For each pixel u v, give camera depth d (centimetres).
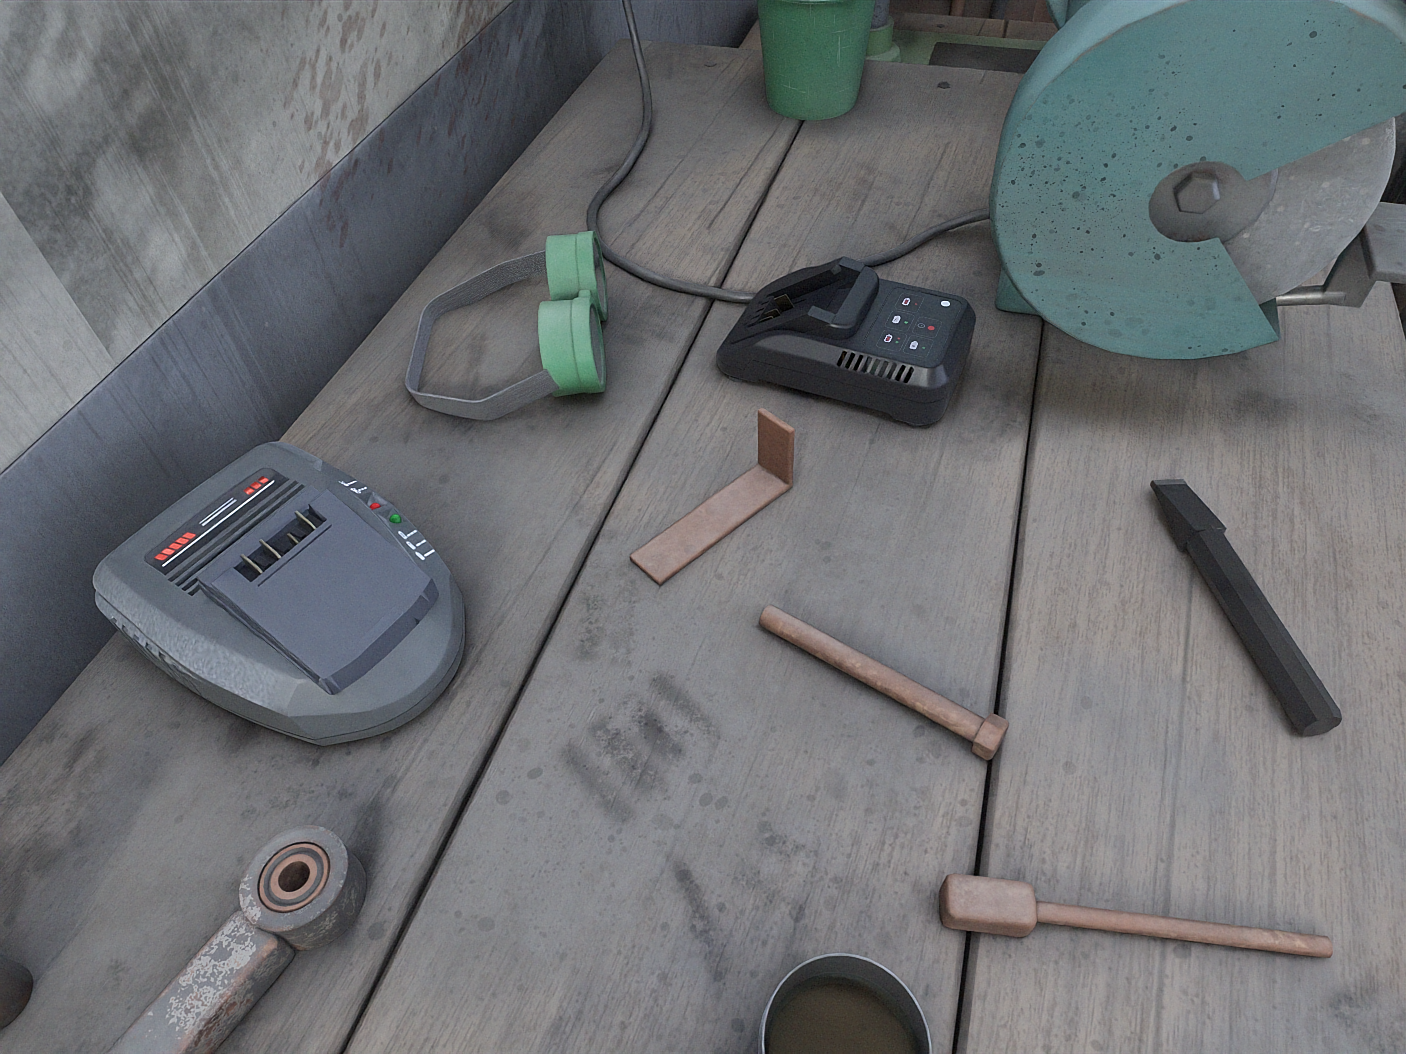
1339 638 45.0
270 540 42.7
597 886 38.7
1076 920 36.0
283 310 58.8
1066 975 35.8
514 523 52.0
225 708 43.8
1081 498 51.5
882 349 53.9
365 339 63.4
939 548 49.6
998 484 52.4
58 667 48.2
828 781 41.3
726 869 39.0
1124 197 42.9
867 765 41.7
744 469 54.0
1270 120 38.8
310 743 43.6
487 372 60.6
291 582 41.2
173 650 41.8
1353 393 56.0
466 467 55.0
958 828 39.7
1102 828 39.4
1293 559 48.2
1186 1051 34.0
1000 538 49.9
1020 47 121.4
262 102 53.8
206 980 34.8
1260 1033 34.2
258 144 54.1
